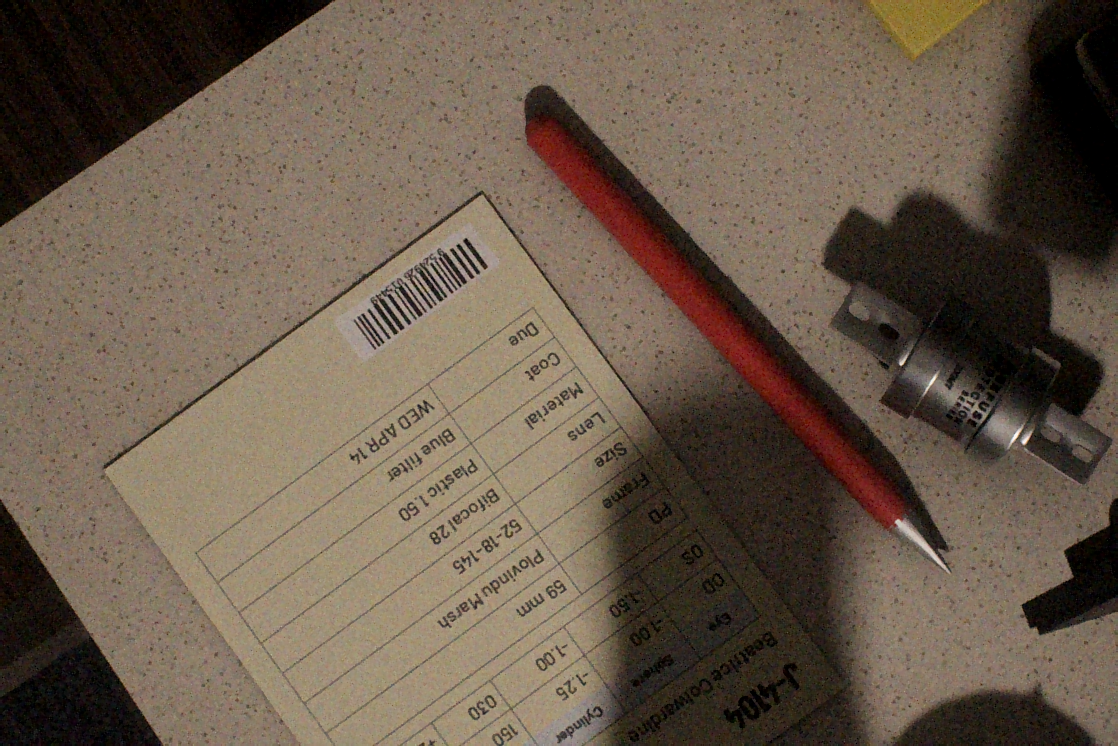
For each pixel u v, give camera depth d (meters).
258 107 0.721
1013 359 0.683
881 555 0.706
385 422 0.713
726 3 0.717
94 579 0.716
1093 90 0.699
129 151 0.722
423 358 0.714
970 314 0.686
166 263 0.720
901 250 0.711
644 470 0.709
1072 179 0.710
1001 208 0.710
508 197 0.716
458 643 0.709
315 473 0.713
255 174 0.720
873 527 0.707
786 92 0.715
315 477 0.713
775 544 0.708
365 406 0.714
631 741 0.705
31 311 0.721
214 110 0.721
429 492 0.712
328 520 0.712
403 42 0.720
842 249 0.711
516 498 0.710
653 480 0.709
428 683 0.709
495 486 0.711
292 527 0.713
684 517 0.708
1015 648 0.703
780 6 0.716
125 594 0.715
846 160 0.713
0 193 1.476
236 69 0.722
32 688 1.459
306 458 0.714
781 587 0.707
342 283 0.717
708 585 0.707
